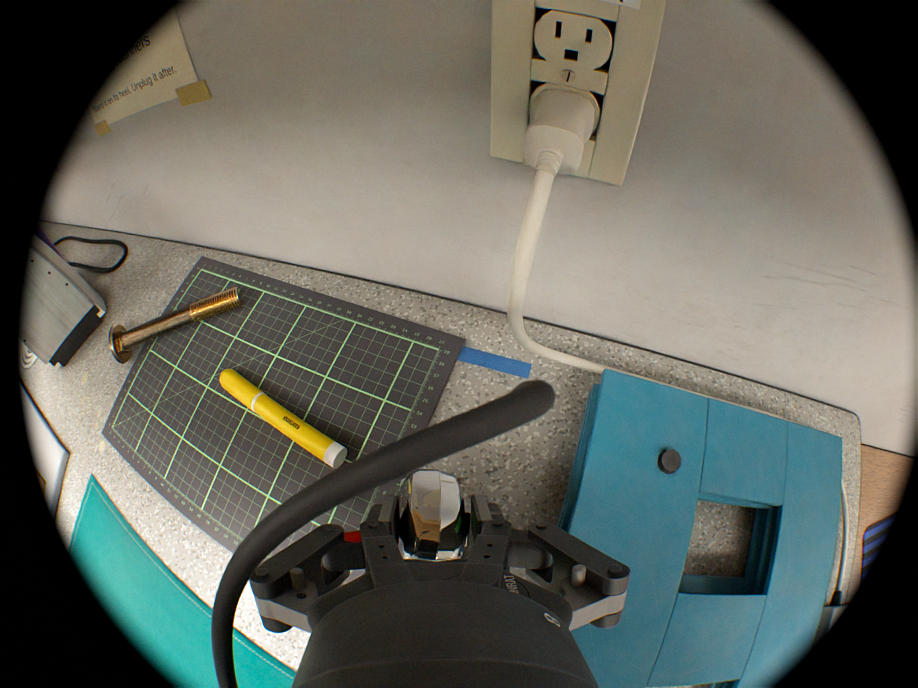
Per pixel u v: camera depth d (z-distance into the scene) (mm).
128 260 379
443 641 61
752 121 134
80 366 305
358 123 209
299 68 177
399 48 160
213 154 253
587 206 219
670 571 192
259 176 267
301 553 133
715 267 221
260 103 204
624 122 161
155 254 379
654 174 185
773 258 194
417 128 204
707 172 170
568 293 291
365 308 327
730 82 123
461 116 191
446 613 71
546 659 61
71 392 289
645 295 266
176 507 242
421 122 200
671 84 138
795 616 163
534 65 150
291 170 255
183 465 260
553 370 303
